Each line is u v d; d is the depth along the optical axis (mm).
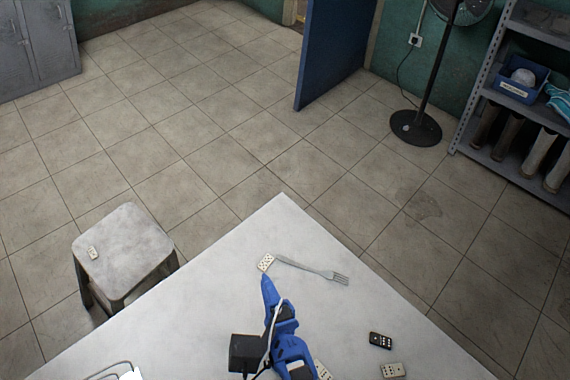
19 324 1421
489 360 1297
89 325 1433
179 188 2033
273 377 751
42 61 2647
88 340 809
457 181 2023
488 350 1325
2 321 1427
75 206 1918
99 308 1491
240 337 559
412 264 1638
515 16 1795
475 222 1802
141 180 2075
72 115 2512
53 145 2278
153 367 767
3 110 2532
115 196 1980
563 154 1743
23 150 2234
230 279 939
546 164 1974
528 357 1294
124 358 781
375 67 2879
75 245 1299
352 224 1829
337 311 865
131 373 754
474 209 1866
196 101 2653
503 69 2010
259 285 925
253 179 2085
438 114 2496
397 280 1579
